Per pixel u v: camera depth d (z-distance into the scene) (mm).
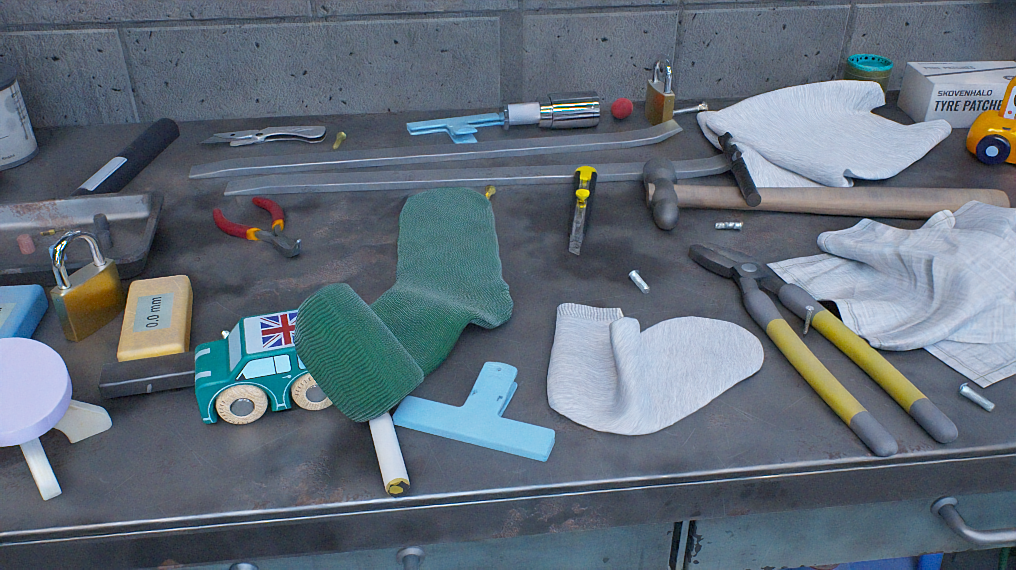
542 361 598
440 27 951
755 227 757
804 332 616
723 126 883
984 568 1566
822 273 690
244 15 919
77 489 497
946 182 831
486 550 574
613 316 635
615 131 935
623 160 873
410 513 498
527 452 517
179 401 562
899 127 939
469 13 949
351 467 512
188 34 923
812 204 762
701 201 767
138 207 757
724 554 606
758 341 614
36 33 905
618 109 941
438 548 568
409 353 592
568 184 827
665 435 536
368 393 515
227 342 551
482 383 559
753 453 523
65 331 613
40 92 937
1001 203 752
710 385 570
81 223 750
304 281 683
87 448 526
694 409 553
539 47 975
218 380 522
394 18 942
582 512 515
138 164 843
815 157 803
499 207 788
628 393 540
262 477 505
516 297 664
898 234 722
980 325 609
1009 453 535
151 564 495
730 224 748
